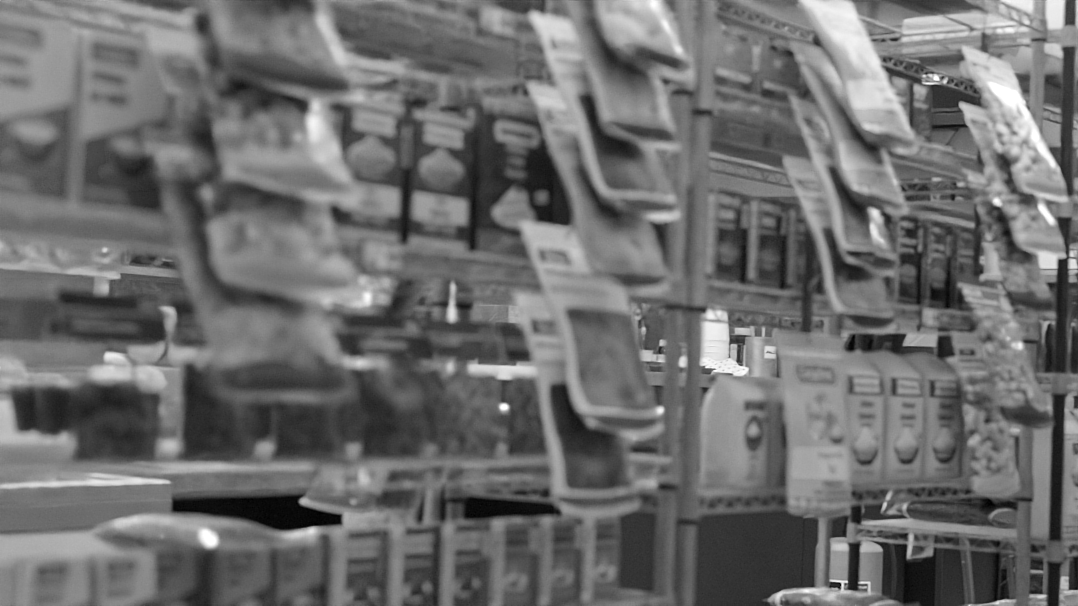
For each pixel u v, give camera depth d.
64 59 1.820
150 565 1.911
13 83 1.774
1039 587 9.635
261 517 4.979
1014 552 3.683
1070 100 3.675
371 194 2.167
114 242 2.374
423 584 2.244
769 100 2.842
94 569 1.868
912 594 6.648
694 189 2.705
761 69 2.852
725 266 2.773
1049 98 4.570
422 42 2.588
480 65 2.753
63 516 3.386
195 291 1.823
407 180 2.227
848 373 3.104
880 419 3.172
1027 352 3.638
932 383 3.341
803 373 2.889
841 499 2.902
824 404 2.914
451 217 2.281
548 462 2.408
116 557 1.874
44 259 2.342
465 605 2.305
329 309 2.944
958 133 10.043
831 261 2.835
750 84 2.828
